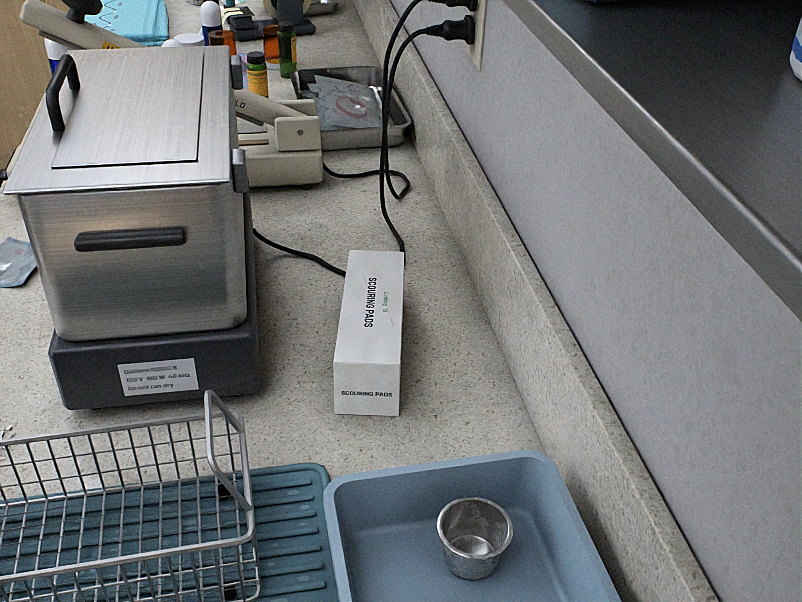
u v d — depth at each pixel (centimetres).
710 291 49.3
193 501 68.6
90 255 68.8
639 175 57.4
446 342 90.4
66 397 76.7
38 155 68.7
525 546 68.3
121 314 72.9
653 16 28.8
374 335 79.9
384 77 98.8
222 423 79.3
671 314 54.4
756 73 24.4
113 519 68.7
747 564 47.7
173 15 182.0
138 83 81.4
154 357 75.6
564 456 71.7
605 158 62.9
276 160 113.8
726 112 21.9
